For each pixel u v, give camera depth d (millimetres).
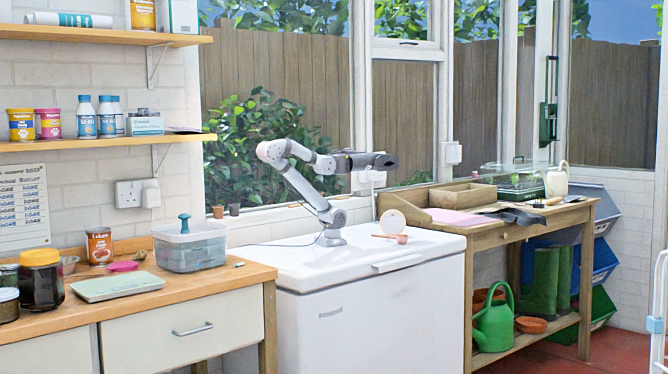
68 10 1929
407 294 2240
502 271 3626
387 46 2906
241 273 1838
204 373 2267
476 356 2824
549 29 3710
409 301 2250
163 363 1679
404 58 2956
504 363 3332
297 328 1942
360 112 2802
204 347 1758
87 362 1542
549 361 3346
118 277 1740
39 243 1930
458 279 2430
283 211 2544
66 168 1966
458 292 2438
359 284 2076
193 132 2065
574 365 3290
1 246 1860
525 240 2855
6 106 1839
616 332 3745
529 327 3067
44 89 1903
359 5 2741
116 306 1566
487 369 3261
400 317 2225
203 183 2309
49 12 1894
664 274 1262
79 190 1999
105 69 2020
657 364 1250
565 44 3898
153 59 2123
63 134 1951
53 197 1948
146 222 2158
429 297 2323
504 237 2686
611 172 3752
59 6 1911
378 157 2367
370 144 2834
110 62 2028
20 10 1841
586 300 3293
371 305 2122
